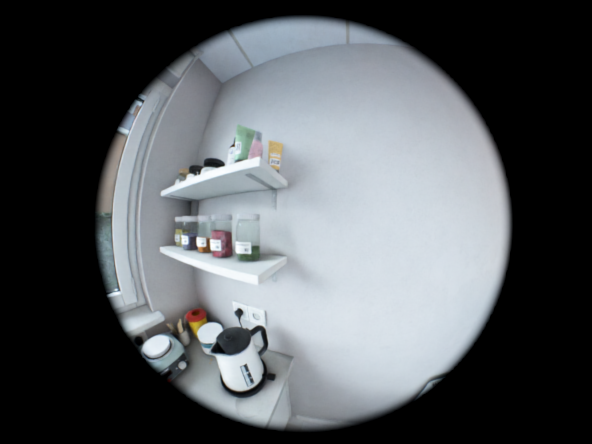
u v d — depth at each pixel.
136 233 0.313
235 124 0.473
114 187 0.222
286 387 0.371
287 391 0.377
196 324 0.394
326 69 0.365
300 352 0.384
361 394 0.306
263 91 0.442
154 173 0.338
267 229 0.416
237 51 0.351
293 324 0.392
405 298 0.302
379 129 0.325
